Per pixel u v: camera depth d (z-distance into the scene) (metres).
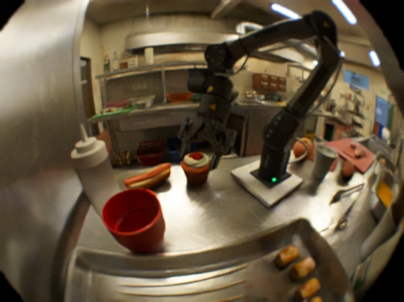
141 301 0.122
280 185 0.323
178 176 0.413
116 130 1.938
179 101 1.708
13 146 0.094
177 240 0.236
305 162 0.432
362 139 0.627
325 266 0.105
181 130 0.391
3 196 0.055
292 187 0.309
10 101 0.073
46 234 0.136
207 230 0.254
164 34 2.554
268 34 0.207
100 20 2.329
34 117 0.150
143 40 2.536
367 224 0.122
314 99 0.211
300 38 0.182
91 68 2.801
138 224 0.235
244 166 0.411
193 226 0.264
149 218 0.233
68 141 0.277
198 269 0.178
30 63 0.097
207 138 0.353
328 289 0.064
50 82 0.182
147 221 0.237
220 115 0.328
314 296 0.073
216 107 0.323
